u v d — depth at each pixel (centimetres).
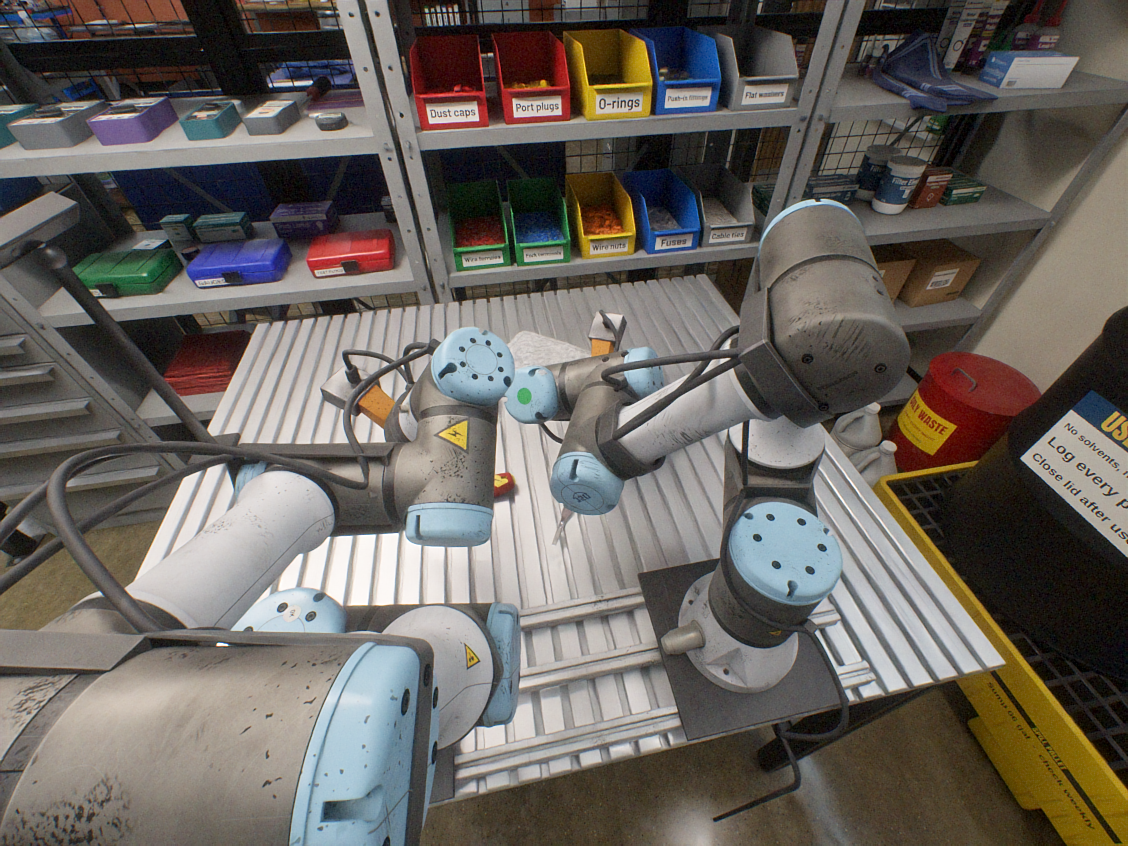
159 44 111.8
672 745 49.6
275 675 15.2
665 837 106.4
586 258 123.2
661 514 69.2
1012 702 105.3
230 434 79.7
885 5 179.3
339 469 33.6
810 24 132.0
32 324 107.9
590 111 98.8
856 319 25.0
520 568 64.8
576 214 123.7
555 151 204.5
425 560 65.8
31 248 51.4
